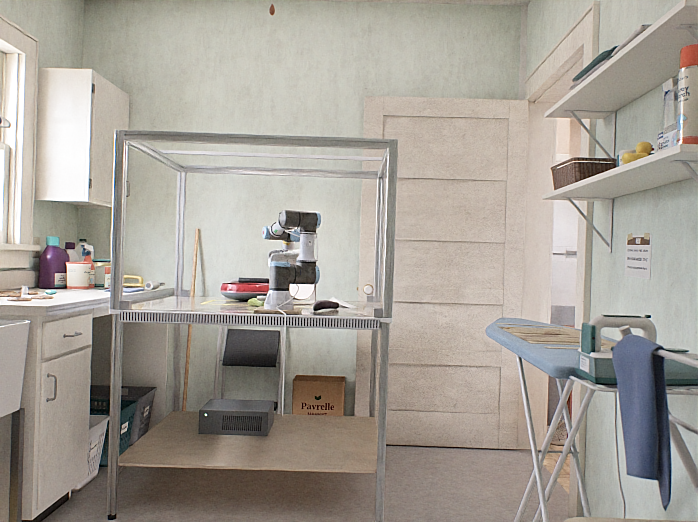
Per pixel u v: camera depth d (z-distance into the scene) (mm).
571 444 1904
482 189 3670
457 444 3666
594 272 2538
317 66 3800
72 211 3763
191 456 2684
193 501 2756
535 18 3586
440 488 3011
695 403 1741
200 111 3815
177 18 3817
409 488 2998
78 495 2782
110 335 3807
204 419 3024
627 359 814
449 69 3784
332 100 3799
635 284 2150
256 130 3809
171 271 3821
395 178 2534
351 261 3799
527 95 3636
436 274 3677
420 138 3677
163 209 3821
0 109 3145
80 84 3288
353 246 3799
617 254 2312
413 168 3667
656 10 2057
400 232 3670
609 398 2344
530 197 3697
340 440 2992
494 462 3433
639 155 1712
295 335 3807
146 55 3821
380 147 2533
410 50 3789
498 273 3669
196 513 2629
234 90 3811
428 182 3676
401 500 2844
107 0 3825
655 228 2015
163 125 3820
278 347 3809
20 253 3179
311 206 3803
